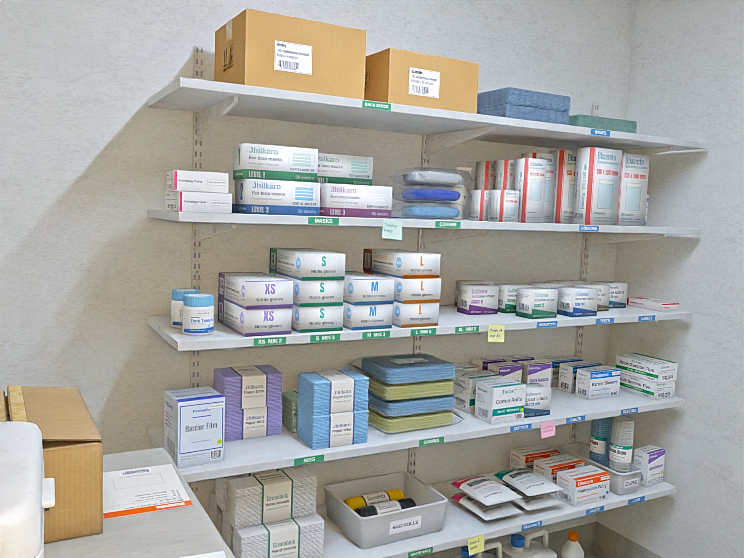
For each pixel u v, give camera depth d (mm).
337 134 2142
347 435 1848
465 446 2520
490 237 2471
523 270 2561
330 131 2130
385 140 2225
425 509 2035
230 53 1732
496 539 2642
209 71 1934
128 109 1844
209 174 1606
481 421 2113
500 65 2410
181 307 1736
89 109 1798
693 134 2464
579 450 2695
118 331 1893
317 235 2147
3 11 1683
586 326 2749
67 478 1060
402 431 1988
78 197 1808
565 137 2194
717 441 2399
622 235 2523
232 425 1848
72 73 1770
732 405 2347
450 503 2284
